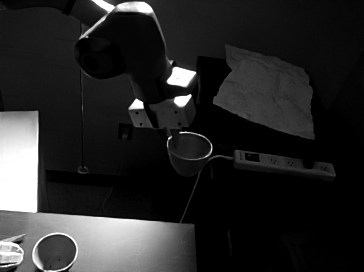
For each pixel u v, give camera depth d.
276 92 1.101
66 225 1.025
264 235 1.284
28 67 1.636
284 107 1.079
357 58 1.660
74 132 1.921
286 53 1.629
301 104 1.129
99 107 1.809
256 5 1.469
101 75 0.723
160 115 0.781
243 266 0.923
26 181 1.198
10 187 1.173
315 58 1.652
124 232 1.042
